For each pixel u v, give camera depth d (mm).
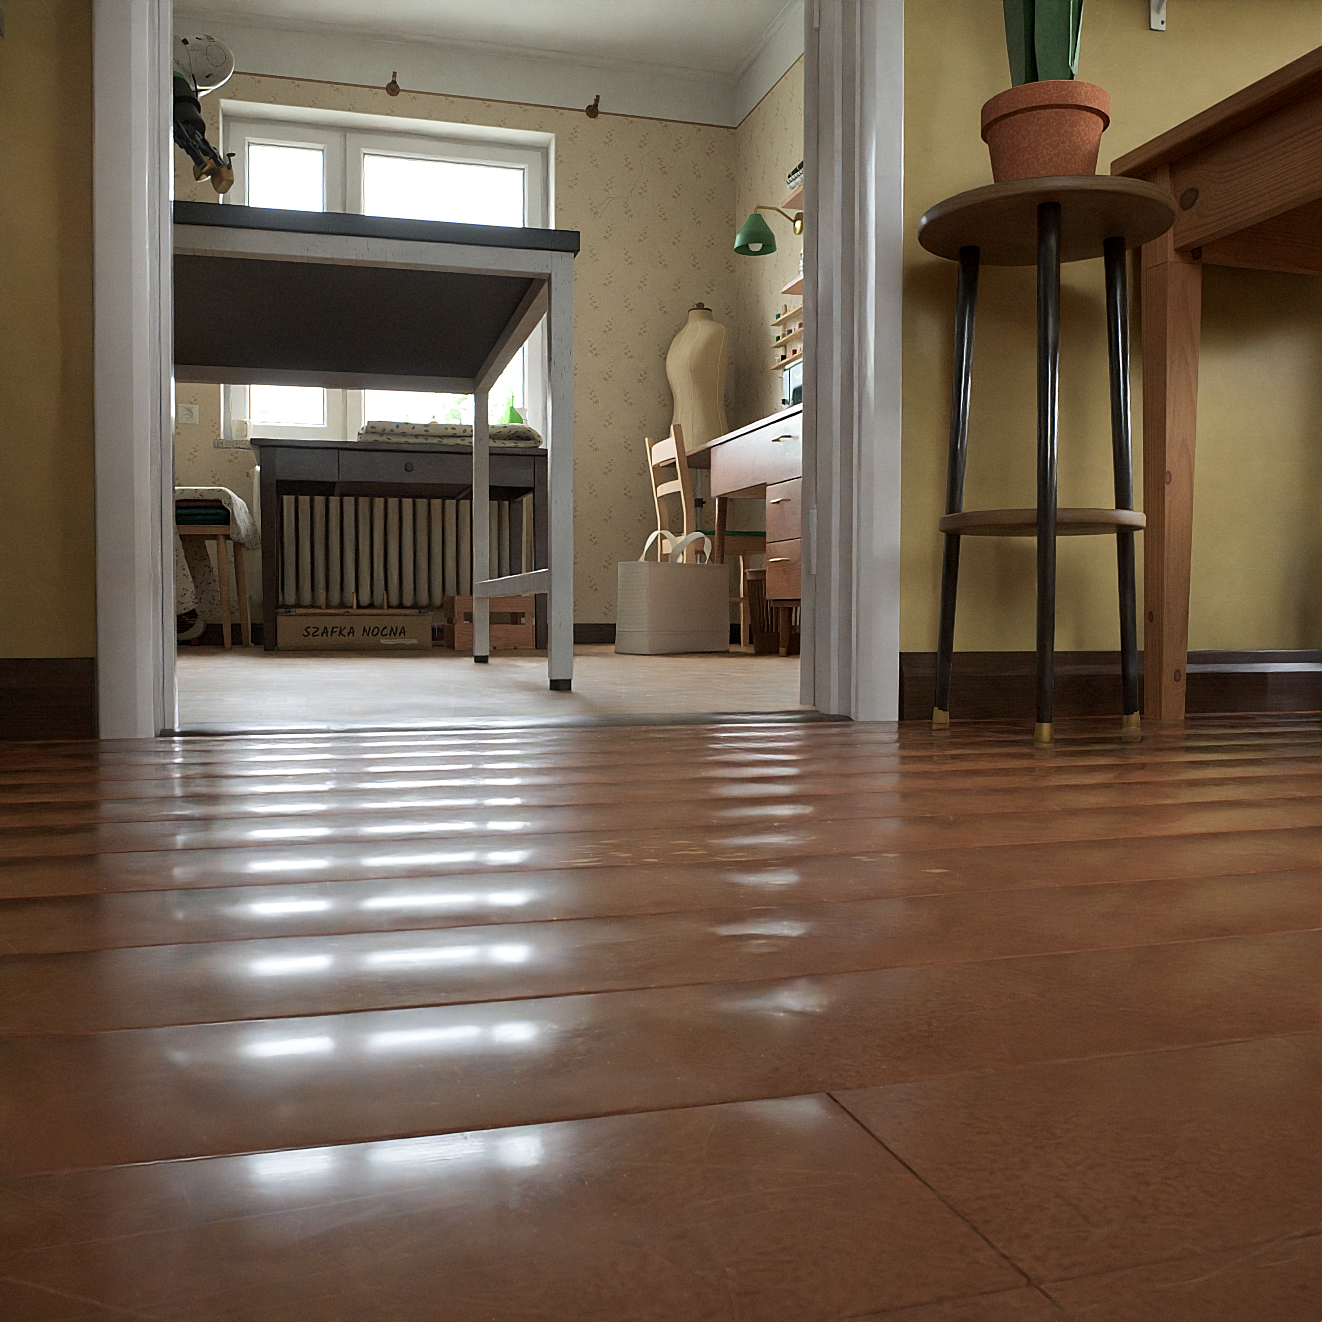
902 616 1630
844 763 1155
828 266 1642
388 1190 299
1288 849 735
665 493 4760
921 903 599
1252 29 1746
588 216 5449
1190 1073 376
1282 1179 305
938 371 1630
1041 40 1432
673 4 4929
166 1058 387
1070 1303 250
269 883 638
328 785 999
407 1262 266
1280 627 1799
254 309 2603
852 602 1610
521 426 4585
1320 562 1814
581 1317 245
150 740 1339
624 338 5516
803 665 1769
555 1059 389
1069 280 1679
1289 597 1801
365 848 734
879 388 1592
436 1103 353
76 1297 250
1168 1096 358
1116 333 1498
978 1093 361
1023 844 752
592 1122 340
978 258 1538
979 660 1651
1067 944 524
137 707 1363
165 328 1406
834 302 1629
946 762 1165
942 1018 429
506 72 5325
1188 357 1616
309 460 4381
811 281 1733
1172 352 1609
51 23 1323
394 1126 337
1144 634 1666
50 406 1340
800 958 503
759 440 3996
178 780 1024
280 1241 274
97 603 1348
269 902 596
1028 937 536
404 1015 430
